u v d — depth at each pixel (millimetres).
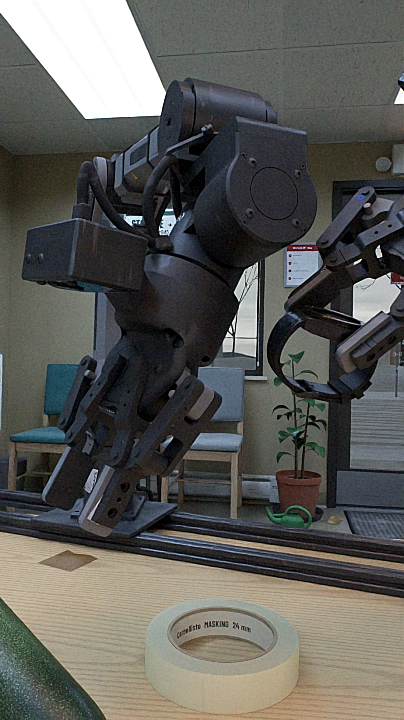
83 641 420
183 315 328
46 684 276
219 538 675
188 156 356
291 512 3048
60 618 456
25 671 280
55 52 2592
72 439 351
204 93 352
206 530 684
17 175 3905
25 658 286
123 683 366
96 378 384
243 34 2425
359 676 381
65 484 348
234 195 292
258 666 348
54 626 443
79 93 2985
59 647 410
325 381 3560
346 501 3574
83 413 357
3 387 3832
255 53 2570
